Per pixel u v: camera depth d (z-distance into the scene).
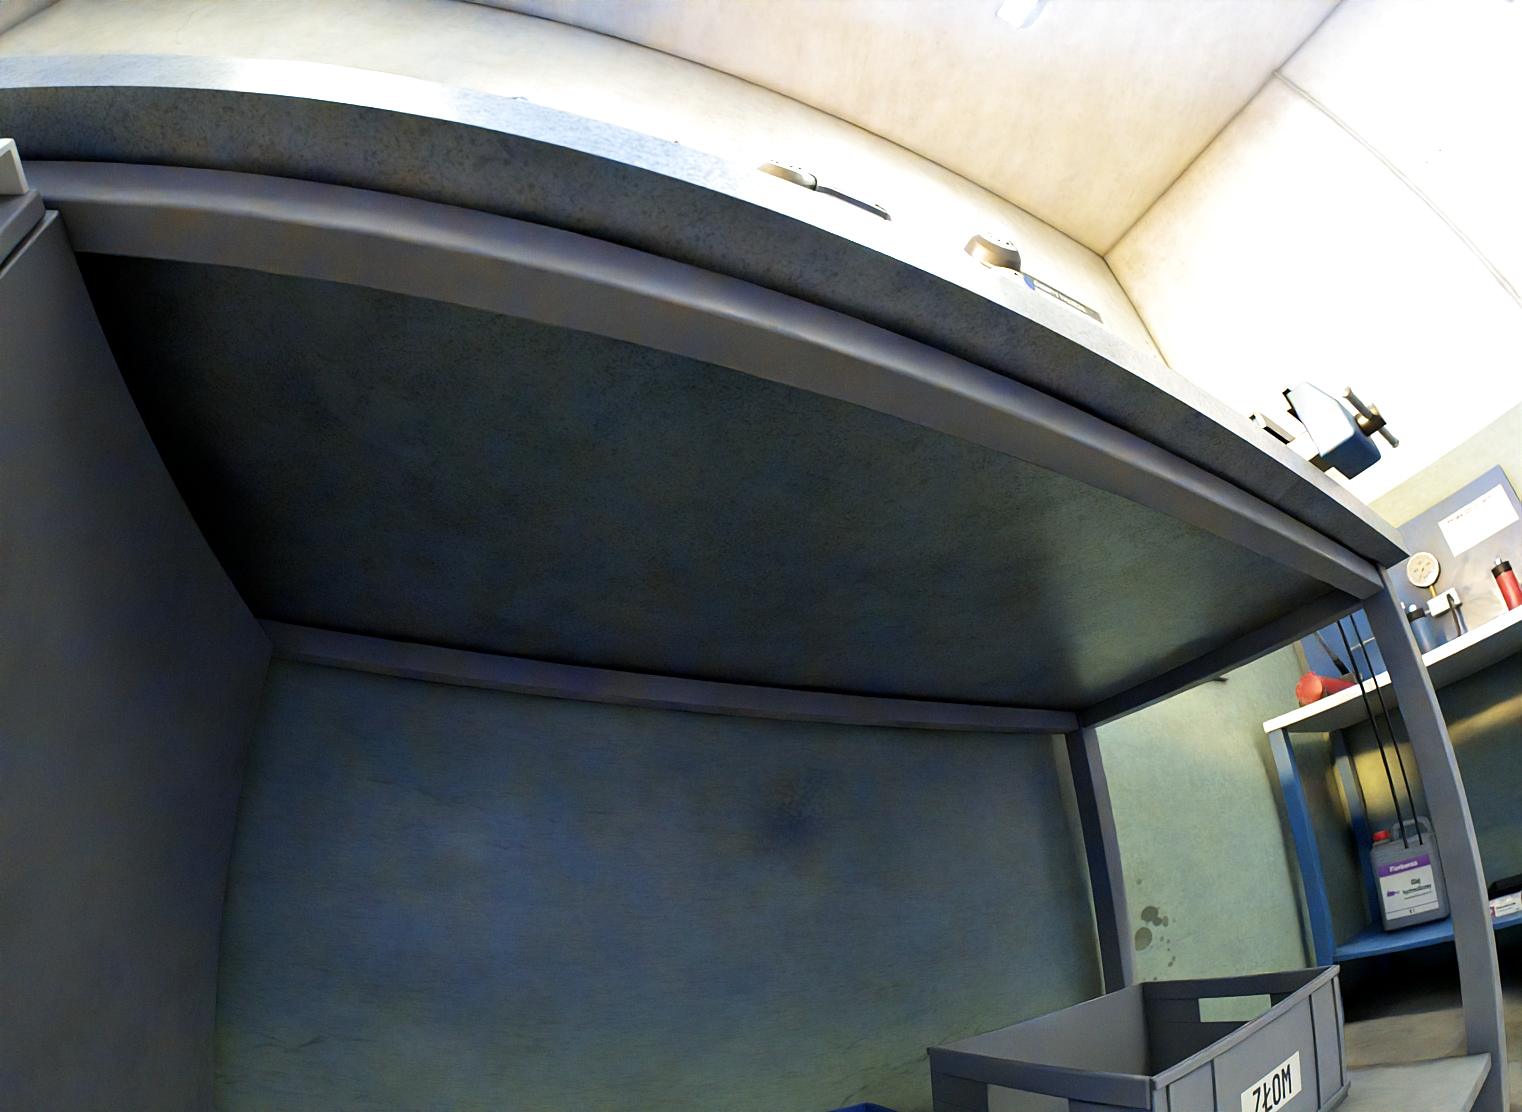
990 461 0.478
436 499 0.486
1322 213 1.809
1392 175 1.504
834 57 2.109
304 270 0.249
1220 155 2.247
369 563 0.566
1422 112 1.329
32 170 0.169
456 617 0.677
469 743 0.767
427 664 0.717
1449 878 0.487
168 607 0.383
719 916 0.792
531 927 0.695
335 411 0.387
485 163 0.255
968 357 0.384
